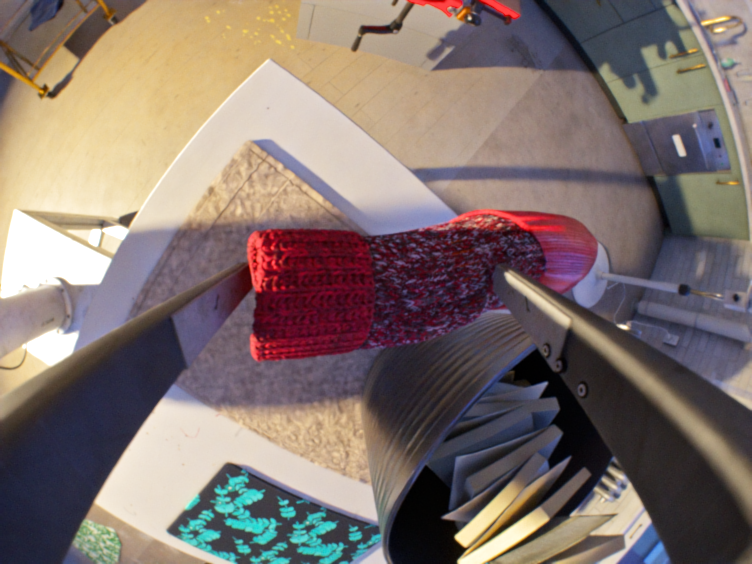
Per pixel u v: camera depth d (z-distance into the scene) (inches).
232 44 35.24
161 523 13.70
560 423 14.48
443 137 46.62
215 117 12.47
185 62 33.61
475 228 4.48
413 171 45.96
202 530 14.46
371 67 41.80
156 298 12.64
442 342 11.63
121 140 32.70
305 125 13.79
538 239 4.40
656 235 71.13
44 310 13.59
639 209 66.18
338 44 39.36
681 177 52.89
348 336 3.52
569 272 4.76
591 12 39.14
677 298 59.86
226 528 14.94
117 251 11.88
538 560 5.85
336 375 15.69
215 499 14.54
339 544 17.53
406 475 7.33
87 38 25.95
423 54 39.68
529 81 50.32
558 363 2.30
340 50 40.04
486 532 8.06
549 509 7.17
